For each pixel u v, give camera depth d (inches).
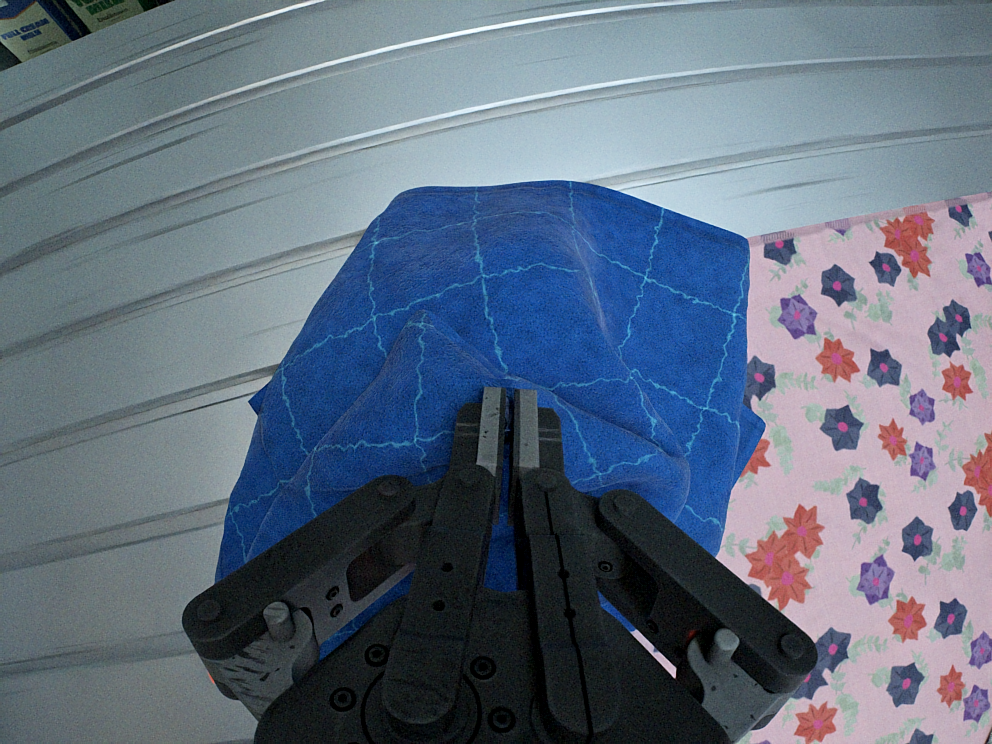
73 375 9.84
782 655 3.95
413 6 11.55
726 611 4.30
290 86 11.50
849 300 10.42
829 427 9.94
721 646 4.04
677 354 9.83
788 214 10.76
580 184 10.63
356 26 11.42
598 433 7.70
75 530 9.29
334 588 4.69
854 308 10.39
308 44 11.31
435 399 7.22
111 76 11.36
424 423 7.31
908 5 12.65
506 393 7.13
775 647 4.01
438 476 7.91
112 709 8.68
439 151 10.82
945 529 9.60
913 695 8.99
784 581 9.40
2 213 10.49
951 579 9.42
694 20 11.66
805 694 9.02
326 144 10.84
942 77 11.72
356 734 3.39
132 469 9.55
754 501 9.66
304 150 10.81
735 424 9.43
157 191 10.59
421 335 7.65
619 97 11.21
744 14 11.77
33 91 11.14
